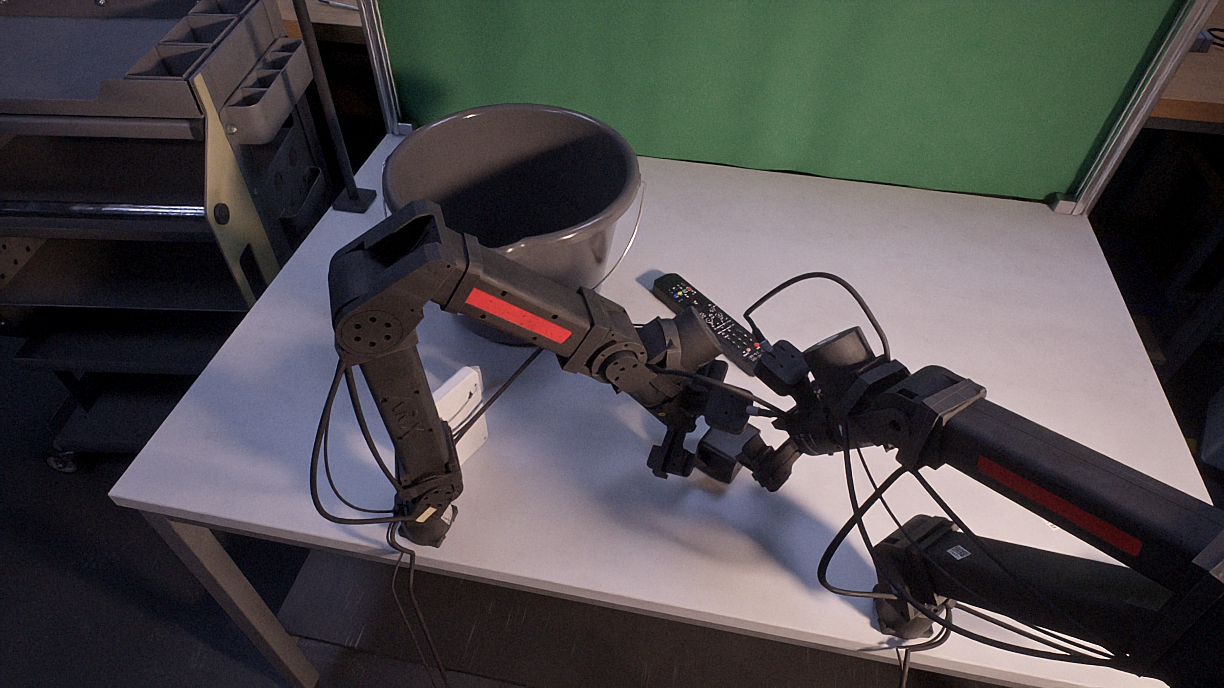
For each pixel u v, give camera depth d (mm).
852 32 1214
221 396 1013
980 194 2076
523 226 1214
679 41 1275
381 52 1368
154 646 1518
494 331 1045
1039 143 1288
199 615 1564
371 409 1000
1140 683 761
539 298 648
